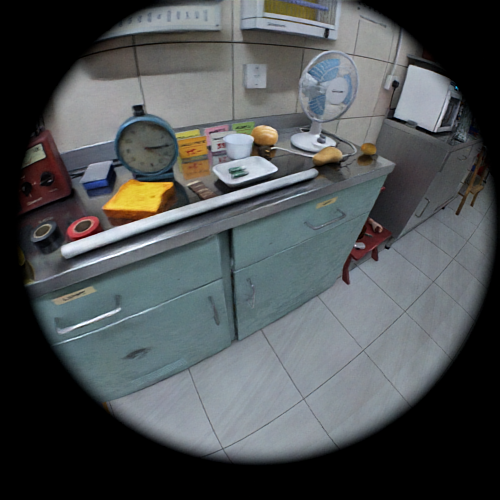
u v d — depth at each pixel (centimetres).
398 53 96.1
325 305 120.3
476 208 207.2
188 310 59.7
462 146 107.2
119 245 37.4
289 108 88.2
